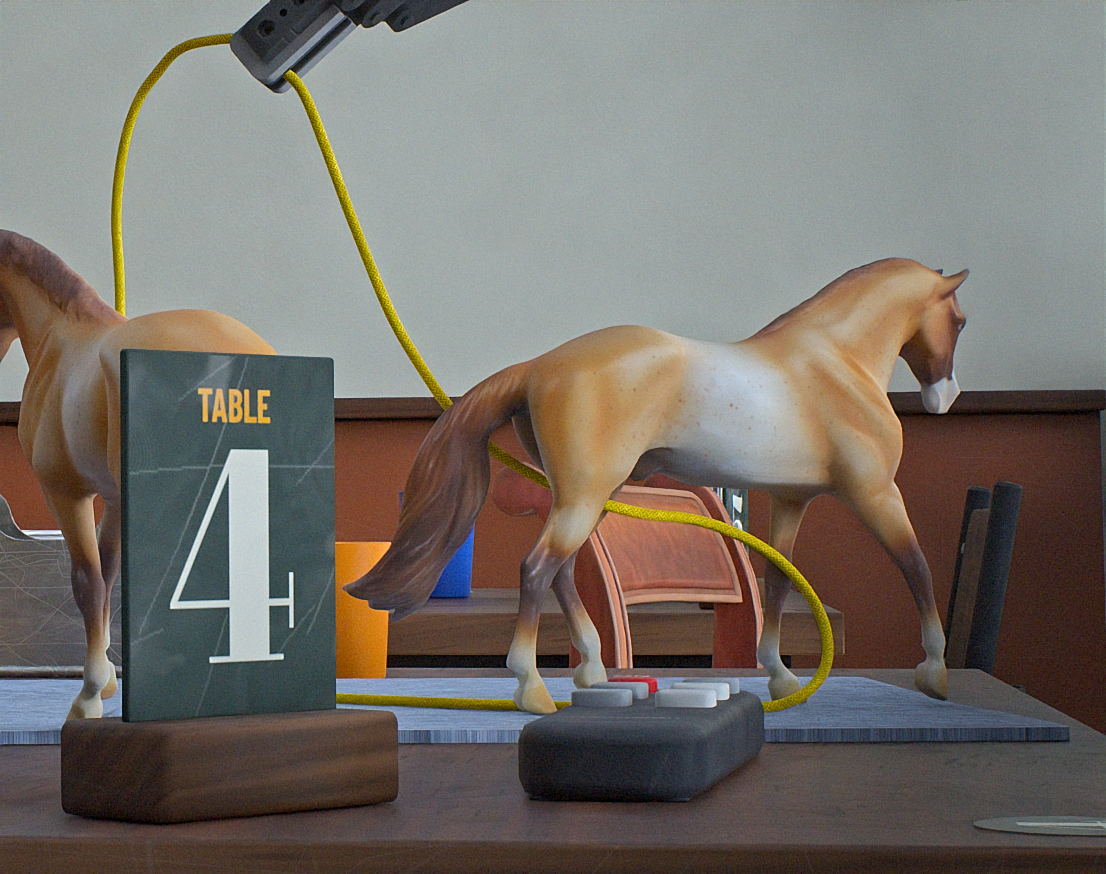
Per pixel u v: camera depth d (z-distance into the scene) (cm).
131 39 370.1
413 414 357.3
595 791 78.8
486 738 99.7
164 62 117.3
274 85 114.9
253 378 77.8
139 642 75.0
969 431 351.0
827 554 351.1
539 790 79.5
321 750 76.6
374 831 72.0
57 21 371.4
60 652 142.7
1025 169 355.1
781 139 359.0
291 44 113.8
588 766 78.8
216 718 76.0
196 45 116.6
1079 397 346.8
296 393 78.8
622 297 361.2
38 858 71.3
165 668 75.6
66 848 71.2
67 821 74.8
